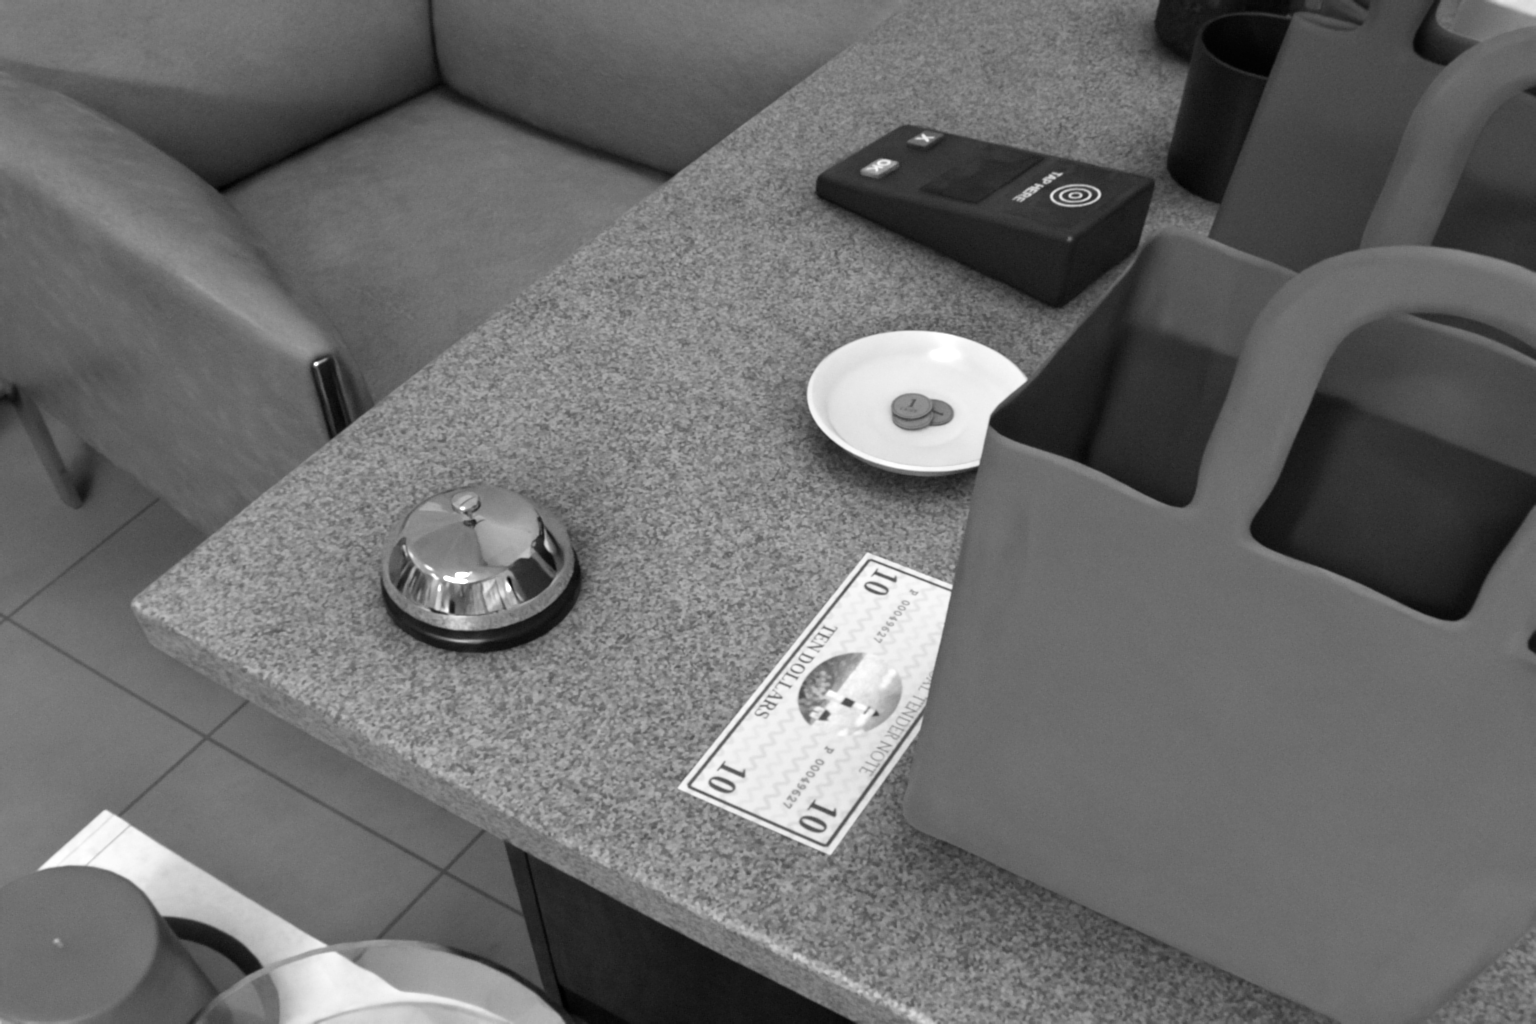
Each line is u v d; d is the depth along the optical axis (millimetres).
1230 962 591
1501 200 669
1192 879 561
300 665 687
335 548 732
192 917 702
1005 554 479
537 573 684
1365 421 525
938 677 549
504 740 665
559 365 819
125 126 1461
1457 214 683
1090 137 972
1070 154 959
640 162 1622
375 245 1481
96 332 1292
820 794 653
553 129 1642
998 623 507
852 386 801
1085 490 441
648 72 1514
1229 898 558
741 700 683
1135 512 436
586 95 1565
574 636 703
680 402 803
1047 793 568
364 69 1597
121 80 1442
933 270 879
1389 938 527
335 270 1466
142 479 1499
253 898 1550
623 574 728
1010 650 516
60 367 1432
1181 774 515
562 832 637
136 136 1335
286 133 1573
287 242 1501
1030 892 625
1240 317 520
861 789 655
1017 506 460
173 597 710
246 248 1179
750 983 1139
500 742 665
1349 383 517
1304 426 541
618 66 1525
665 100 1526
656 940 1172
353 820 1616
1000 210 846
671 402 803
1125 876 584
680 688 686
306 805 1625
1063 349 475
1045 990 596
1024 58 1031
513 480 764
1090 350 505
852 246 891
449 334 1418
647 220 901
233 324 1103
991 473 455
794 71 1460
